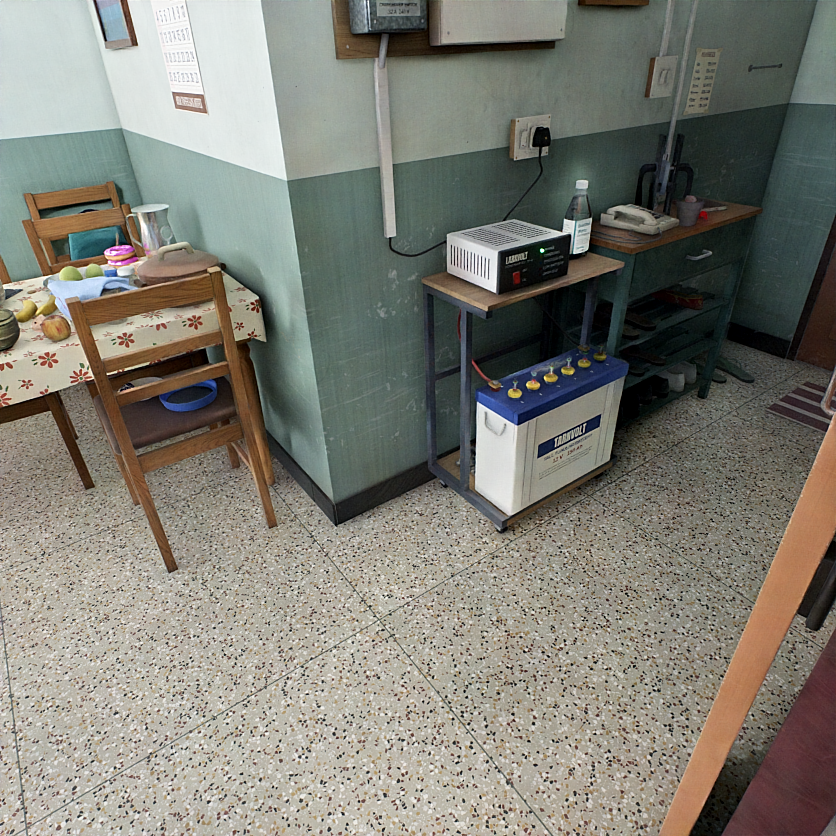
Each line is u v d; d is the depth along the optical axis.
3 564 1.954
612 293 1.996
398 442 2.069
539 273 1.679
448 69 1.569
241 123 1.555
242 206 1.763
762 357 3.005
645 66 1.988
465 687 1.519
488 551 1.924
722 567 1.829
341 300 1.682
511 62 1.674
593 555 1.892
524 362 2.289
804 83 2.526
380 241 1.674
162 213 2.125
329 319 1.686
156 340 1.715
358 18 1.320
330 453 1.906
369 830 1.248
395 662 1.588
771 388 2.740
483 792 1.304
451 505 2.123
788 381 2.789
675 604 1.717
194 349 1.642
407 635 1.660
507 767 1.347
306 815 1.277
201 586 1.841
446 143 1.663
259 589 1.822
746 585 1.766
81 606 1.791
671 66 2.026
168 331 1.725
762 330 3.033
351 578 1.847
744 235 2.253
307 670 1.577
